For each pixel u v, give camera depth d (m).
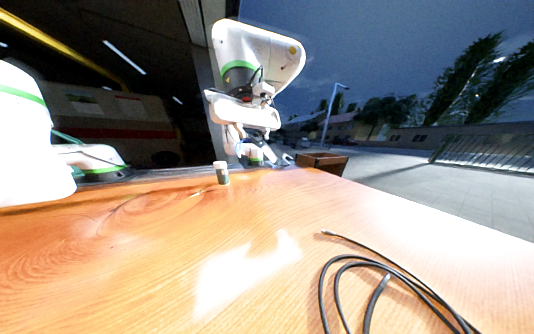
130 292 0.185
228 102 0.223
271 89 0.217
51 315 0.159
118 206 0.404
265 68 0.262
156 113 2.647
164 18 2.105
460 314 0.169
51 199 0.275
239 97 0.260
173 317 0.160
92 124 2.310
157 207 0.403
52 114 2.063
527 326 0.160
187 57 3.138
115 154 0.565
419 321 0.162
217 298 0.180
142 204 0.418
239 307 0.171
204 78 2.163
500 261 0.246
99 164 0.517
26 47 2.880
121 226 0.316
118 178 0.571
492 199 1.668
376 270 0.224
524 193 1.894
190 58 3.175
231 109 0.225
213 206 0.416
